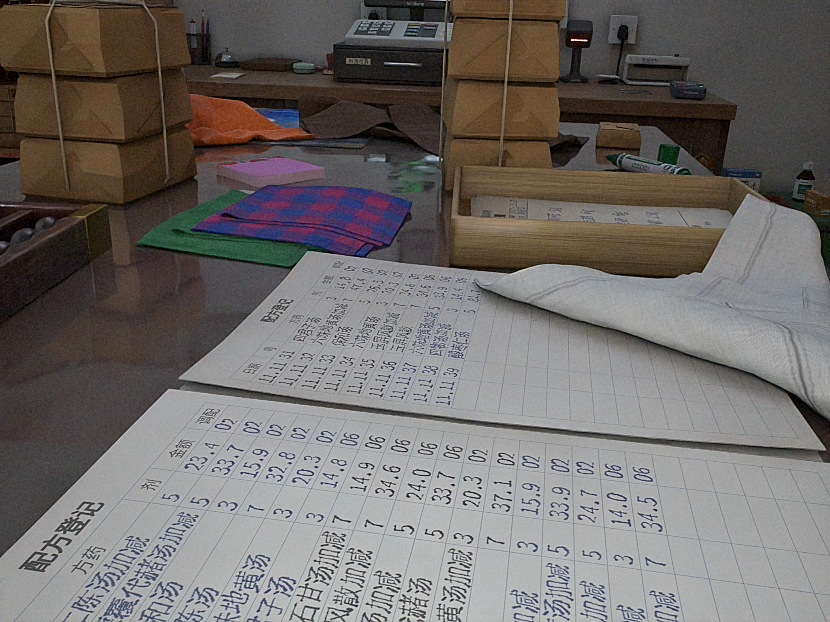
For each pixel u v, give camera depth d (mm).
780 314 421
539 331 409
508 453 296
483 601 223
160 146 707
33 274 457
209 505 259
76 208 539
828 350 343
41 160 667
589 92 2288
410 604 221
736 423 321
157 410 315
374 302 440
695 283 460
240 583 226
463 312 430
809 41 2595
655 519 261
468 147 731
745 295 451
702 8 2592
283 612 216
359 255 555
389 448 296
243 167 778
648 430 316
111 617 212
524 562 239
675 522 259
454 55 701
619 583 231
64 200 672
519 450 298
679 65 2528
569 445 302
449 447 298
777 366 347
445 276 483
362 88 2202
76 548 238
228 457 286
